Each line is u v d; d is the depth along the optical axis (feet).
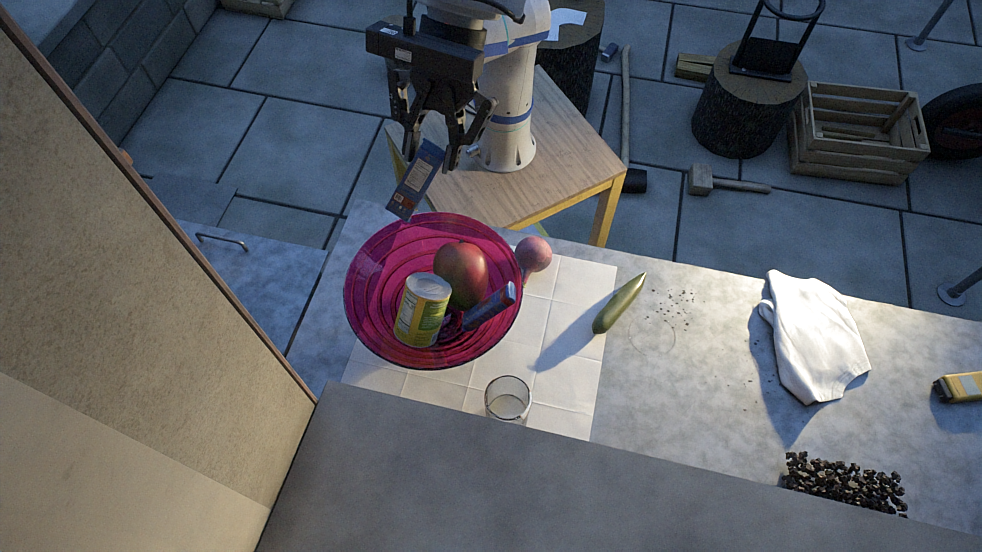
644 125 8.433
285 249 5.022
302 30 9.386
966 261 7.357
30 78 1.111
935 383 3.629
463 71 2.053
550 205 4.654
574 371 3.700
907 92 7.785
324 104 8.641
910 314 3.889
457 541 2.509
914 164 7.510
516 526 2.542
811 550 2.510
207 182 7.929
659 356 3.749
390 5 9.677
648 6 9.660
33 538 1.341
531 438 2.741
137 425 1.600
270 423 2.386
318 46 9.213
